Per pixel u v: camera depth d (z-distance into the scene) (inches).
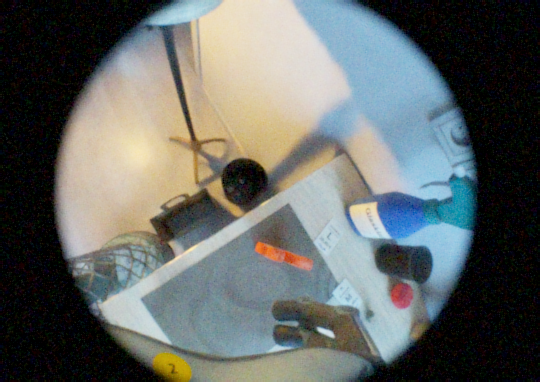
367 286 16.02
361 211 14.45
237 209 44.82
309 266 12.03
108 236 36.79
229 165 36.23
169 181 42.07
